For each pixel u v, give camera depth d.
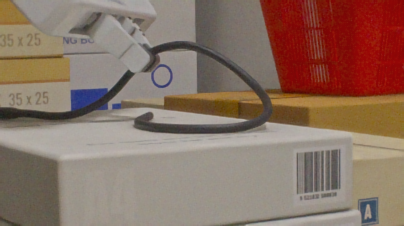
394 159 0.815
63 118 0.811
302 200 0.677
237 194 0.651
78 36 0.769
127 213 0.612
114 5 0.788
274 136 0.675
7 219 0.674
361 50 1.180
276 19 1.268
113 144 0.642
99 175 0.602
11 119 0.839
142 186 0.616
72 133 0.715
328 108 1.077
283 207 0.669
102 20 0.777
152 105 1.718
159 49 0.793
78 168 0.595
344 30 1.184
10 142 0.666
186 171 0.631
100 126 0.765
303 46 1.245
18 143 0.655
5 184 0.670
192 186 0.634
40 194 0.617
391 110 1.125
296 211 0.675
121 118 0.833
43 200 0.613
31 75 1.333
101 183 0.603
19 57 1.323
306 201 0.678
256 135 0.684
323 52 1.219
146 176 0.617
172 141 0.654
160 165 0.622
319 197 0.684
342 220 0.693
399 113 1.132
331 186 0.688
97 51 1.925
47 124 0.788
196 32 2.112
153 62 0.801
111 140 0.666
